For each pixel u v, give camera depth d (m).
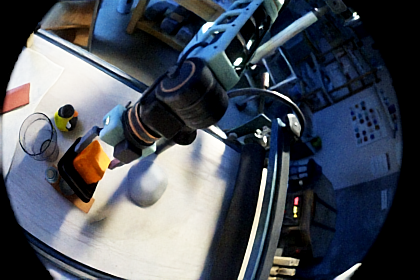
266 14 0.257
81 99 0.440
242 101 1.995
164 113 0.235
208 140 0.647
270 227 0.413
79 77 0.448
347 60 2.114
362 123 1.612
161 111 0.230
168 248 0.456
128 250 0.395
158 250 0.439
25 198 0.272
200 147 0.620
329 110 2.233
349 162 1.637
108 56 1.403
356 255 0.970
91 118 0.447
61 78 0.411
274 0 0.248
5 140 0.261
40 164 0.327
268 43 0.742
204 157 0.617
